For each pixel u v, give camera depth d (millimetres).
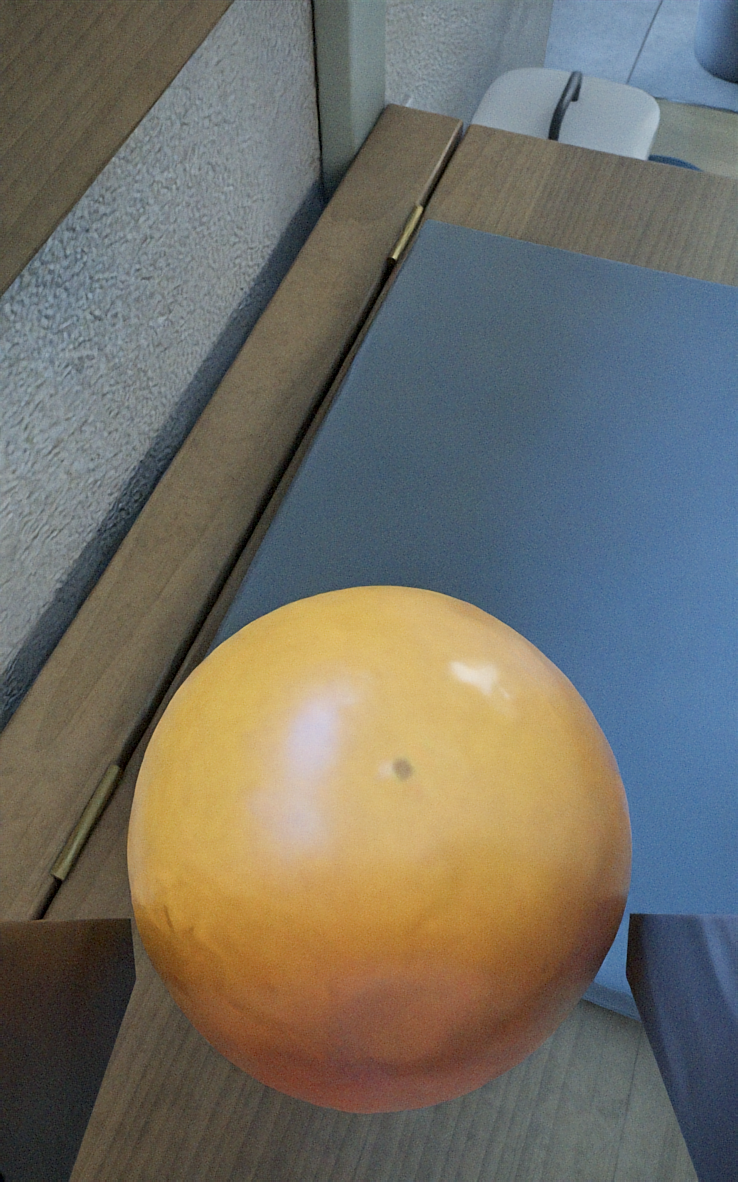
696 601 438
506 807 118
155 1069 375
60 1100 116
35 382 441
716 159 1371
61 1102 116
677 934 123
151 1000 388
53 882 414
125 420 530
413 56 811
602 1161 360
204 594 483
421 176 646
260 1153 361
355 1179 357
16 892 409
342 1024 116
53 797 430
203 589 484
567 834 122
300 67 609
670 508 465
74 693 456
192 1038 381
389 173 648
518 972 118
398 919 113
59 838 421
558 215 626
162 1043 380
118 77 387
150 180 482
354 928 113
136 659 464
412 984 115
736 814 388
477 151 659
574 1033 380
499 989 118
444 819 115
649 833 384
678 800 391
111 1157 362
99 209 449
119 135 399
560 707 131
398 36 762
